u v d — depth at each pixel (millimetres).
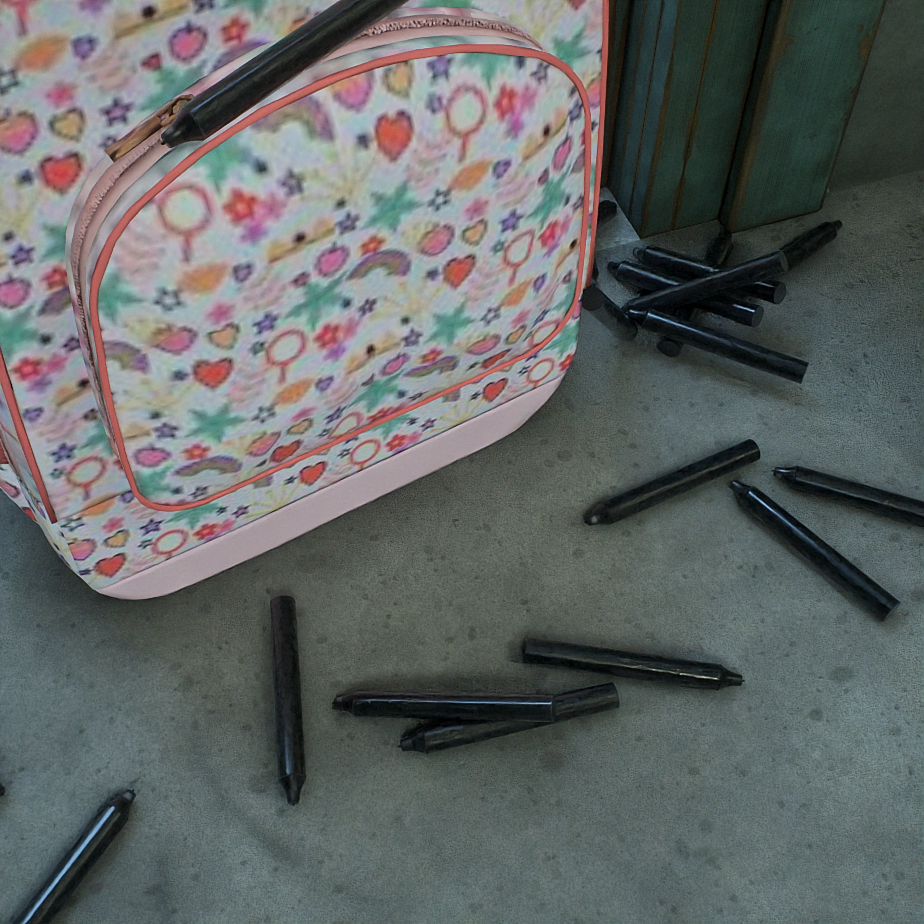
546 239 549
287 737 608
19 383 503
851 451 727
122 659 644
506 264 538
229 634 654
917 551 689
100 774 609
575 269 588
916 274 809
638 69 756
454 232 506
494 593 670
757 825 600
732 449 711
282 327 492
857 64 744
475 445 715
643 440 729
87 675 639
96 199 444
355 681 639
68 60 414
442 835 595
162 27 423
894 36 758
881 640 657
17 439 539
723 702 636
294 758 602
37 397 513
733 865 589
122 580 634
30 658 644
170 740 620
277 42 430
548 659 637
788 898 580
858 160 834
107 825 582
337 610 663
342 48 448
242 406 513
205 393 499
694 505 704
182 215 438
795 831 599
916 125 827
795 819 602
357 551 683
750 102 751
